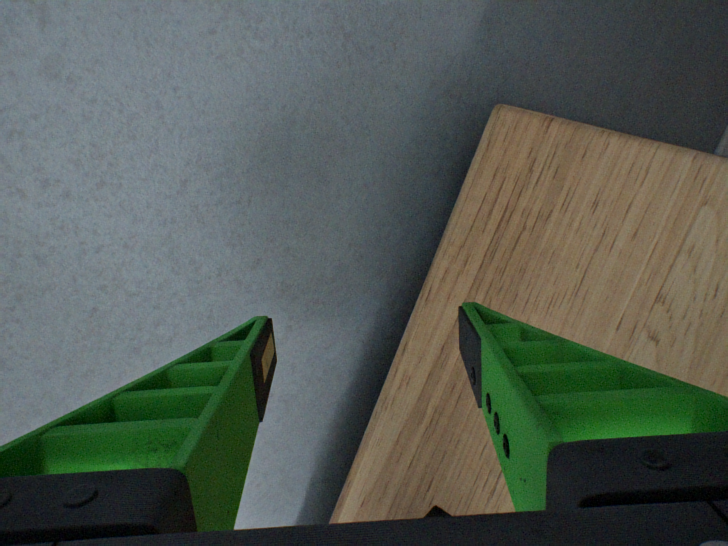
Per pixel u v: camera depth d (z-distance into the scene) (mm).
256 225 281
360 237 329
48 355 239
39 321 232
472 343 148
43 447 105
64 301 235
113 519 80
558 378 119
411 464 320
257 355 145
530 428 100
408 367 329
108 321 250
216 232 268
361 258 336
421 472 315
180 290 267
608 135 266
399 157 325
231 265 280
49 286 229
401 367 333
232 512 116
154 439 105
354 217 320
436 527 68
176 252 259
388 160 320
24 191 211
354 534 68
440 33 310
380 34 285
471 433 297
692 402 105
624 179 258
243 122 256
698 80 531
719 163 234
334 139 291
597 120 445
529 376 118
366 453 344
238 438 125
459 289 311
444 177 356
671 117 525
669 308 240
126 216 238
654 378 112
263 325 162
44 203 216
